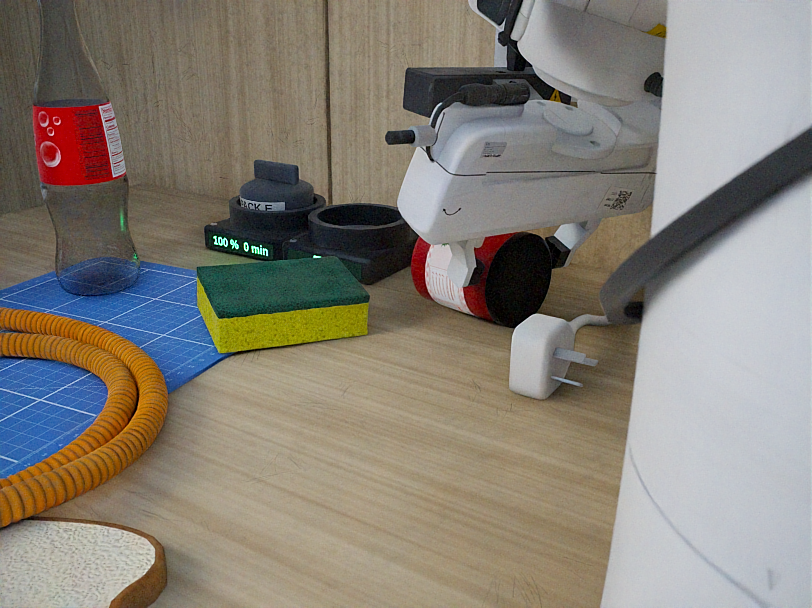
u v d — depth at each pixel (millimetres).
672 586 117
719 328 101
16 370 472
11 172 1097
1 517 309
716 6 97
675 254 105
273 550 327
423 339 530
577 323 499
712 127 100
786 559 97
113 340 480
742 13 92
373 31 727
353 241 634
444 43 693
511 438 412
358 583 309
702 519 109
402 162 753
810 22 83
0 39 1021
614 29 405
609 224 662
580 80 423
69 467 336
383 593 304
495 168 448
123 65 915
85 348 468
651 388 122
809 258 87
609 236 666
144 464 386
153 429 388
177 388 460
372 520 347
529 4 436
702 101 102
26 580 289
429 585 309
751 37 91
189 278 628
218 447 401
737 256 97
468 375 480
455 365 493
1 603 278
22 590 285
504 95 430
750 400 98
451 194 437
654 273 113
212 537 334
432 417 432
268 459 391
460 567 319
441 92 489
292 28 774
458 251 499
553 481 376
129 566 297
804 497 93
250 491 366
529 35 438
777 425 95
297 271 546
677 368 112
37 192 1078
